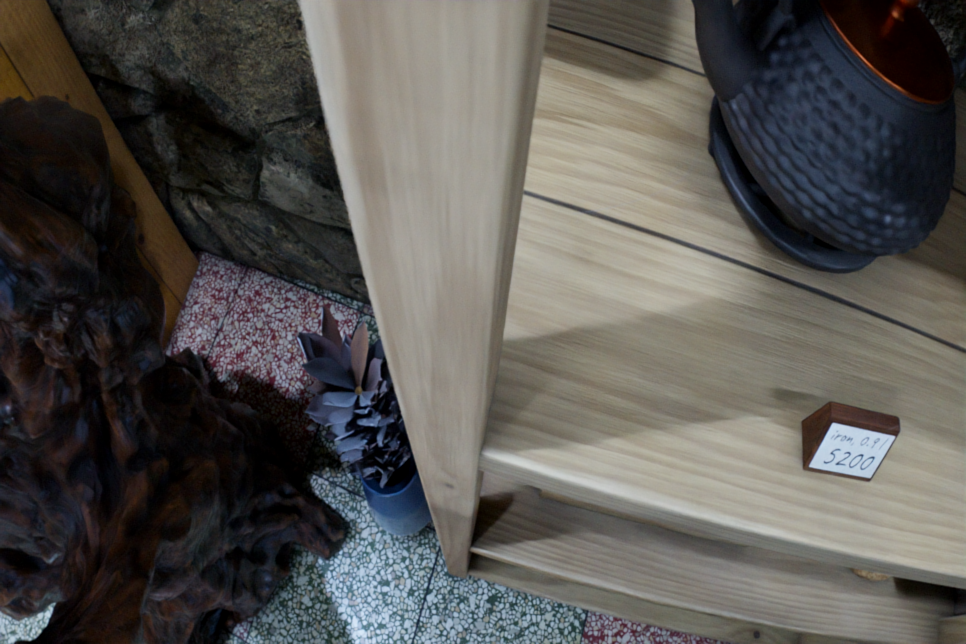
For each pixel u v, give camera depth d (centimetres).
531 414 24.6
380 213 10.8
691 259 28.2
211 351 108.8
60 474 49.4
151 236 96.8
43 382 43.6
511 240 13.2
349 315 113.7
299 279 116.2
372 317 113.8
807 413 25.3
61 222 30.8
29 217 28.3
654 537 55.6
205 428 71.0
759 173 25.1
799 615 52.6
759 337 26.7
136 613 42.8
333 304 114.4
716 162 30.9
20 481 46.0
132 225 47.8
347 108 8.6
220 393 105.6
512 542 54.8
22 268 28.4
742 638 82.2
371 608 92.7
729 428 24.8
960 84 38.9
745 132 24.8
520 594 95.1
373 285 13.4
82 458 52.0
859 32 20.6
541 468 23.8
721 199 29.9
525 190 29.2
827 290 28.1
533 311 26.5
